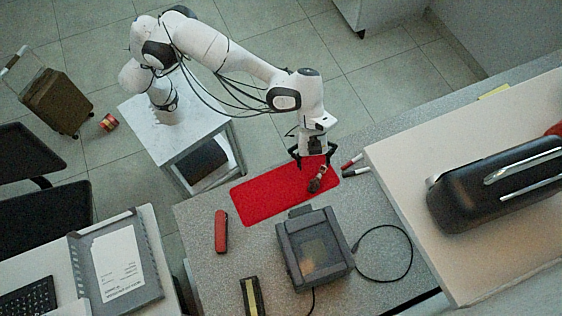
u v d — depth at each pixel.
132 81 1.370
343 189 1.369
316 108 1.161
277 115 2.466
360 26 2.598
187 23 1.066
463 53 2.575
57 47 2.801
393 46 2.691
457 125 0.671
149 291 1.288
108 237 1.375
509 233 0.583
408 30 2.753
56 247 1.372
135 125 1.720
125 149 2.392
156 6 2.956
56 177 2.321
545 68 1.578
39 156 1.558
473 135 0.661
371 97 2.503
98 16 2.930
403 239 1.281
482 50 2.410
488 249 0.573
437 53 2.649
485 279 0.554
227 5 2.934
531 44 2.056
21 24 2.921
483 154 0.644
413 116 1.496
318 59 2.662
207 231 1.317
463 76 2.552
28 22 2.928
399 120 1.490
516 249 0.572
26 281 1.322
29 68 2.720
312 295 1.211
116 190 2.268
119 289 1.291
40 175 1.665
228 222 1.329
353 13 2.538
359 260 1.255
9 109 2.564
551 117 0.672
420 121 1.485
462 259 0.568
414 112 1.504
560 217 0.591
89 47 2.789
